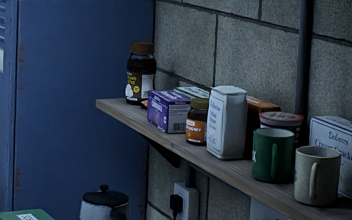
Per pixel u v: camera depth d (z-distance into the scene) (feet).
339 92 6.043
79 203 8.648
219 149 6.401
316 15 6.289
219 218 7.556
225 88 6.490
